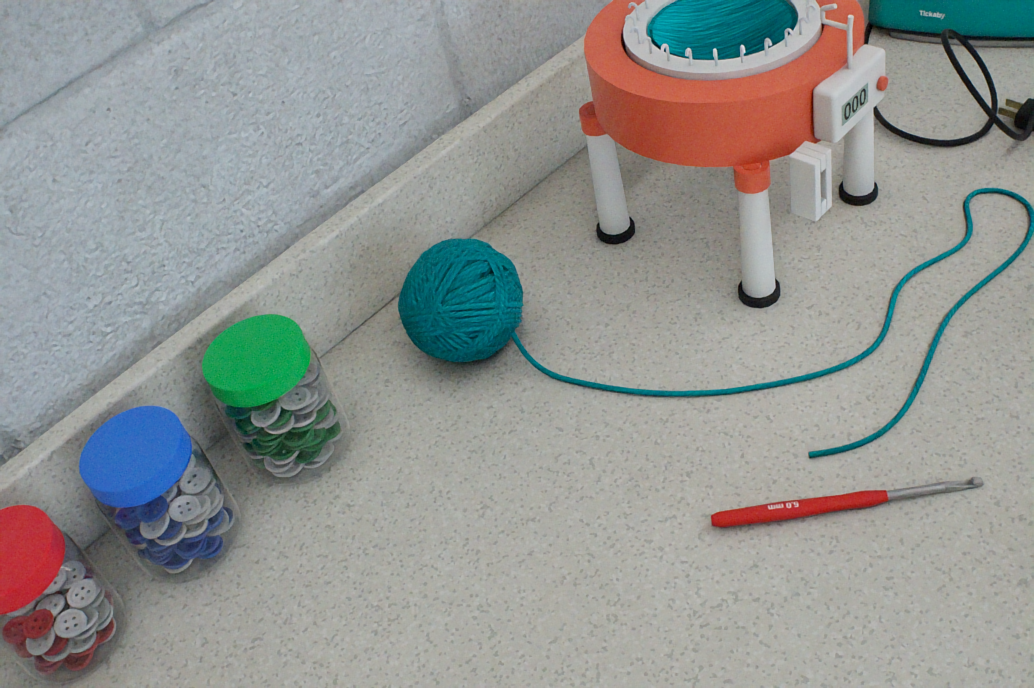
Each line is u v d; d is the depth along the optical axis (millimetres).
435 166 757
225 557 641
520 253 789
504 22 803
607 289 743
